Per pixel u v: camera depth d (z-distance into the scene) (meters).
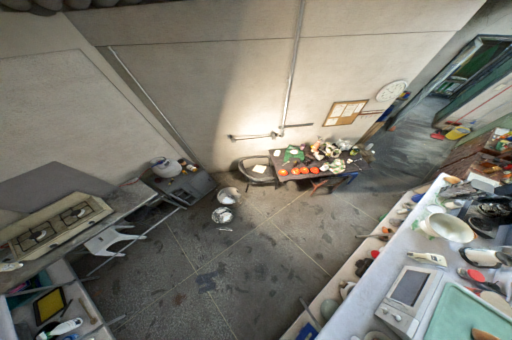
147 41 1.056
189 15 0.972
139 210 1.972
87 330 1.355
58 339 1.321
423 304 0.870
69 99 1.111
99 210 1.456
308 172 2.111
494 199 1.415
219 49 1.165
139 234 2.198
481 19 2.437
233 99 1.572
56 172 1.294
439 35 1.307
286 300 1.687
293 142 2.431
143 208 1.991
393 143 3.505
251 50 1.202
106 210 1.488
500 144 2.311
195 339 1.501
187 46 1.119
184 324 1.572
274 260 1.950
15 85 0.918
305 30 1.131
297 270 1.874
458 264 1.220
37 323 1.379
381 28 1.192
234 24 1.043
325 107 1.859
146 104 1.481
